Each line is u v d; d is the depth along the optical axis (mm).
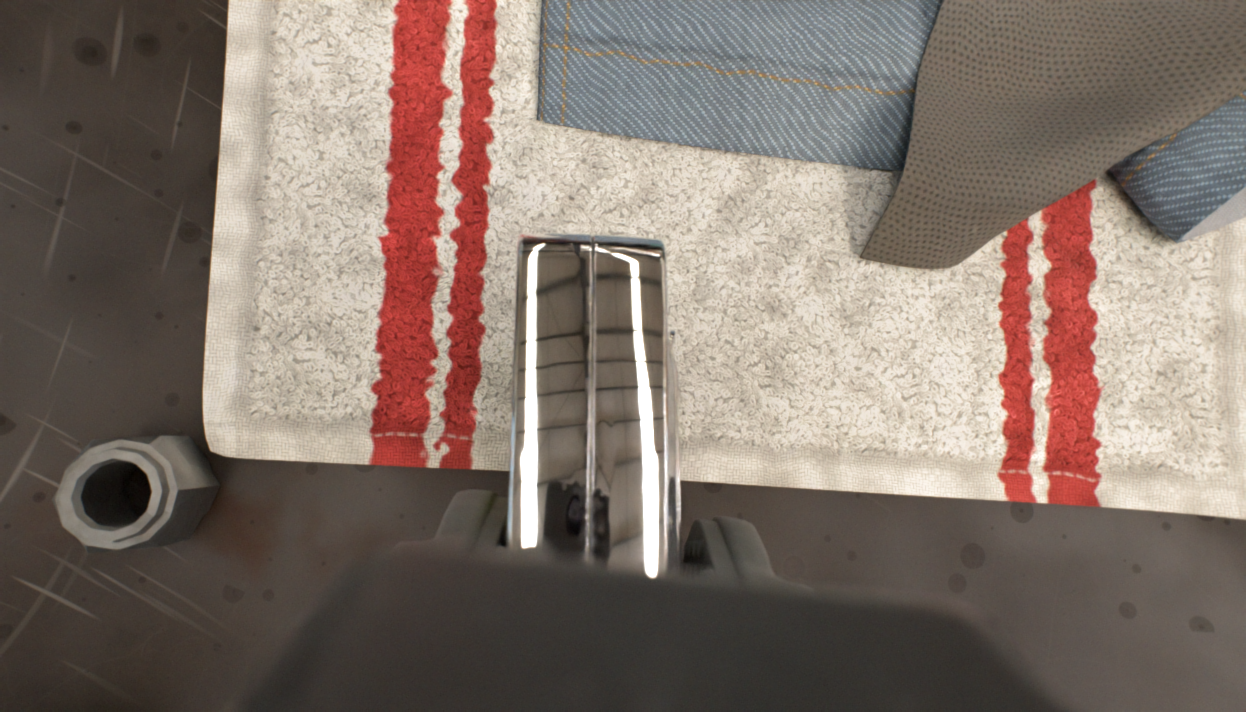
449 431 172
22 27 178
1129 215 193
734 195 184
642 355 108
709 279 182
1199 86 175
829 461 180
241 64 177
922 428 183
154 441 154
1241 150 182
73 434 169
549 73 179
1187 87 175
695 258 182
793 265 184
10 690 163
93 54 178
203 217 176
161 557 168
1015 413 185
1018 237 190
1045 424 185
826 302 184
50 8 178
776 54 180
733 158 185
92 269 173
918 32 182
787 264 184
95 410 170
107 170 176
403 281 175
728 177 185
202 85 180
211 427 168
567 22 179
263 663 167
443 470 175
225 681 166
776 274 183
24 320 171
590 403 105
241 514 170
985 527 186
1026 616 184
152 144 177
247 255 172
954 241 178
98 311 172
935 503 185
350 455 170
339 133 177
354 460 170
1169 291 192
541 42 180
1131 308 191
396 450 171
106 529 150
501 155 180
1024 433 185
